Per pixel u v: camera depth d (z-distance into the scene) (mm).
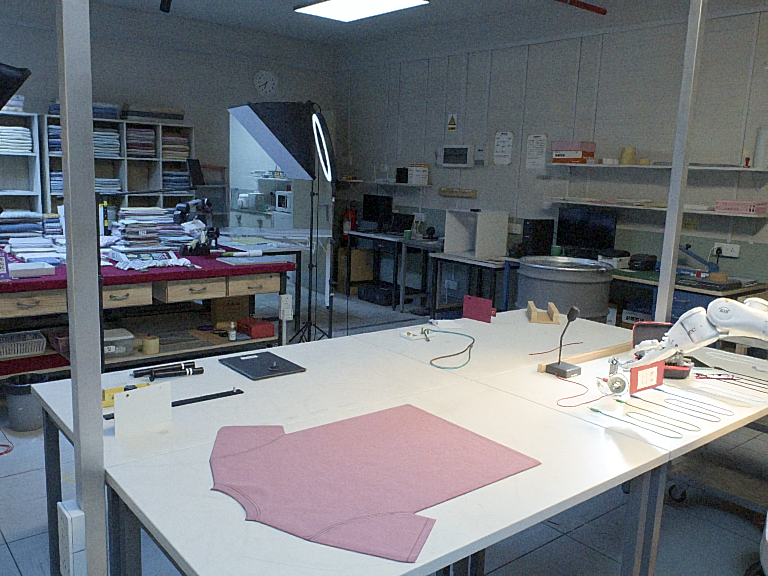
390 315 6787
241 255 4842
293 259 8294
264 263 4684
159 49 6916
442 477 1534
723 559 2643
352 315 6713
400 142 7432
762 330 1852
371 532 1290
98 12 6498
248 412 1896
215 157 7486
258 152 9852
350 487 1468
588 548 2683
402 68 7312
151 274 4116
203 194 7466
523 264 4580
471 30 6510
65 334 4474
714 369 2527
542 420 1929
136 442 1665
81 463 1464
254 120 4751
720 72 4759
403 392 2121
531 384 2255
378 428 1807
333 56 8241
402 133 7395
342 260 7816
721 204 4597
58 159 6469
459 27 6627
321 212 7665
